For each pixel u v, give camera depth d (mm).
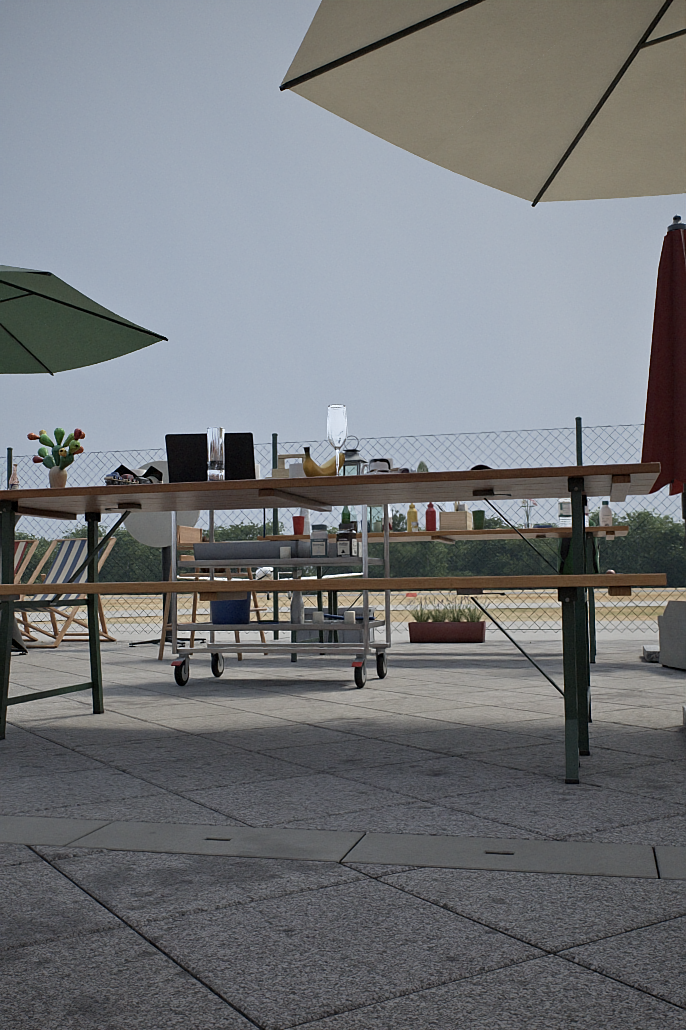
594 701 3873
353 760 2651
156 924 1378
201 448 3164
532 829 1876
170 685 4764
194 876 1606
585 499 3285
